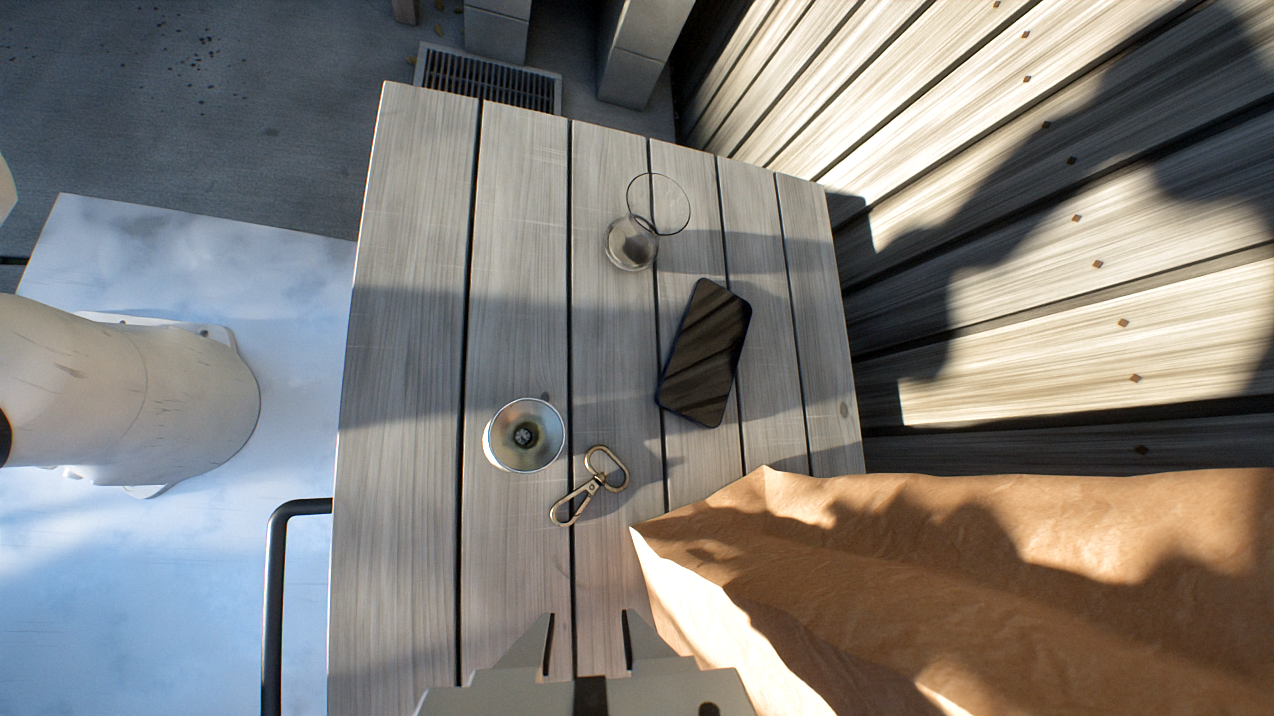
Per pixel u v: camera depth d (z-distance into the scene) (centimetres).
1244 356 25.0
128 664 31.9
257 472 39.3
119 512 34.0
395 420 29.5
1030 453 38.6
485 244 34.6
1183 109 27.5
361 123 84.1
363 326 29.8
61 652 30.1
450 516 29.6
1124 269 31.9
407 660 26.7
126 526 34.0
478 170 35.7
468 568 29.4
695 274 42.3
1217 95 25.6
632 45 93.0
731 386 40.1
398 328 30.7
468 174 35.1
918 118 50.4
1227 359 25.9
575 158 39.6
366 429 28.6
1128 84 30.8
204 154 71.3
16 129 58.9
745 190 47.5
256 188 74.1
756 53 84.6
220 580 36.3
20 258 57.6
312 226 76.9
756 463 40.7
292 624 37.9
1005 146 40.9
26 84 60.4
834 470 44.4
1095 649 9.9
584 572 32.5
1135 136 30.7
